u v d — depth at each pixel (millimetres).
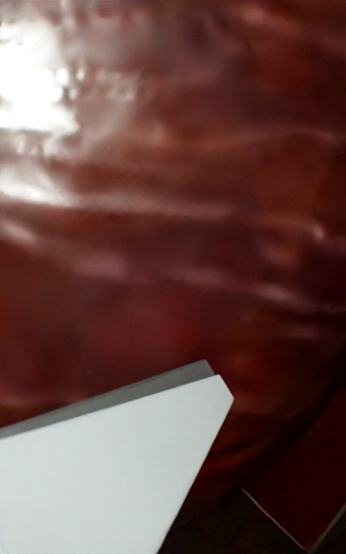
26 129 82
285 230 96
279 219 95
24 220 83
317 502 413
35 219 83
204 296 93
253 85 90
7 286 85
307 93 94
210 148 88
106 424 72
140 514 69
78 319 88
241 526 1807
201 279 91
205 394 86
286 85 92
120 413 75
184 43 86
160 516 71
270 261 96
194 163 88
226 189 90
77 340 89
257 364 102
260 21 90
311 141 95
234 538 1829
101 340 90
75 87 82
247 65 89
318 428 401
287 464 418
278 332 101
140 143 85
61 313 87
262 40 90
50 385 91
